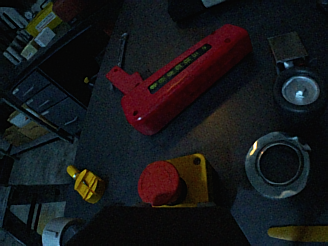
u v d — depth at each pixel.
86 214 0.290
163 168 0.170
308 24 0.259
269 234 0.163
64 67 1.426
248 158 0.202
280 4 0.311
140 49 0.456
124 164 0.303
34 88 1.349
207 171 0.185
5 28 1.495
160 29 0.461
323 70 0.215
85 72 1.630
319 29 0.244
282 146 0.194
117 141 0.337
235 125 0.245
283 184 0.171
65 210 0.317
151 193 0.163
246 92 0.261
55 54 1.365
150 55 0.421
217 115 0.266
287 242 0.153
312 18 0.260
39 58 1.145
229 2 0.387
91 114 0.420
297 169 0.183
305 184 0.160
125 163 0.303
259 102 0.244
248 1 0.358
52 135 1.988
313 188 0.165
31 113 1.666
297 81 0.191
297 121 0.181
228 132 0.246
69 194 0.332
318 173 0.169
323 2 0.246
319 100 0.161
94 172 0.327
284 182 0.172
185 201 0.177
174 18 0.420
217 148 0.242
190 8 0.398
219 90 0.285
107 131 0.363
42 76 1.252
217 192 0.203
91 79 1.467
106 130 0.366
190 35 0.389
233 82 0.279
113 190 0.288
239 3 0.369
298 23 0.270
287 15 0.290
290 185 0.167
